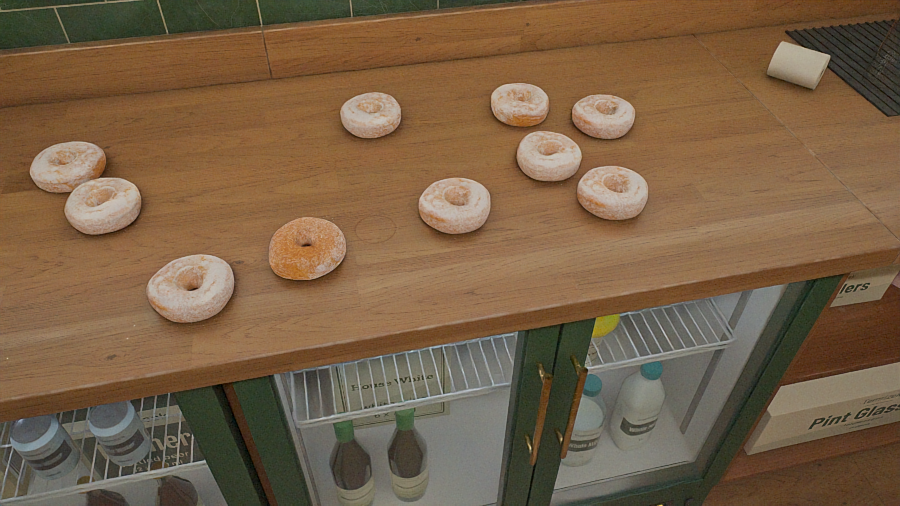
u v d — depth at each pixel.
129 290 0.827
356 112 1.043
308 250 0.828
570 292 0.832
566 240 0.898
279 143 1.046
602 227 0.917
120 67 1.105
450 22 1.180
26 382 0.731
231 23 1.116
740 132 1.079
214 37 1.105
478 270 0.857
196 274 0.809
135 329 0.784
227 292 0.797
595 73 1.204
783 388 1.468
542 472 1.226
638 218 0.930
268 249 0.880
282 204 0.944
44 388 0.726
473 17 1.183
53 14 1.045
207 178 0.983
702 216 0.935
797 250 0.889
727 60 1.242
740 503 1.577
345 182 0.980
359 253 0.877
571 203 0.951
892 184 0.989
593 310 0.841
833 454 1.539
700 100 1.145
